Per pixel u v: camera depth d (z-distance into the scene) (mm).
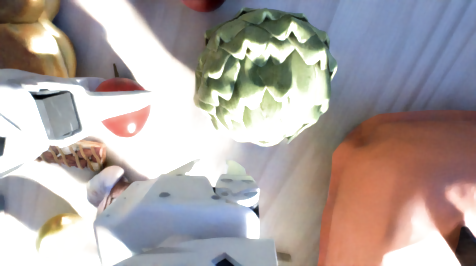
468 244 165
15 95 138
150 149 274
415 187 177
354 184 211
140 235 87
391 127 204
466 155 174
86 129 177
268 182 290
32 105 143
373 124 216
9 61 195
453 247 175
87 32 234
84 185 287
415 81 254
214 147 274
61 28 232
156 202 86
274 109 157
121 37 236
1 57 193
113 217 88
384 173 187
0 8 187
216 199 94
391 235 188
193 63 245
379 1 229
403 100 261
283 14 154
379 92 257
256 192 100
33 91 146
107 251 89
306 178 289
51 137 159
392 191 185
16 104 142
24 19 201
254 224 87
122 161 278
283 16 154
